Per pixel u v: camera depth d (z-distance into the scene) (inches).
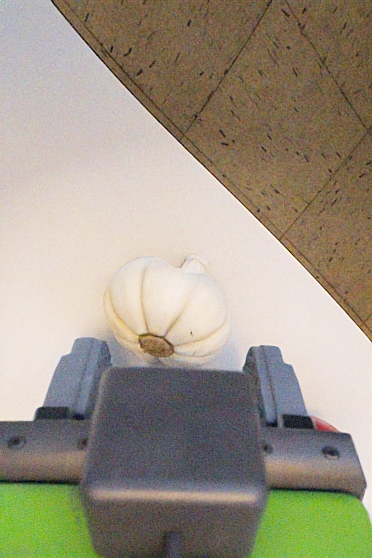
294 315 8.86
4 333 8.09
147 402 3.15
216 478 2.78
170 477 2.75
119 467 2.77
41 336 8.25
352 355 9.49
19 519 3.48
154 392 3.23
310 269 38.14
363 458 10.85
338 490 4.08
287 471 4.05
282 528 3.63
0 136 6.45
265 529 3.61
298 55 29.61
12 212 7.05
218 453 2.90
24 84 6.18
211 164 32.56
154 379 3.32
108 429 2.96
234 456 2.90
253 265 8.24
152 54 28.31
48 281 7.77
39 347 8.35
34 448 3.99
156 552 3.22
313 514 3.74
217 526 2.97
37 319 8.08
